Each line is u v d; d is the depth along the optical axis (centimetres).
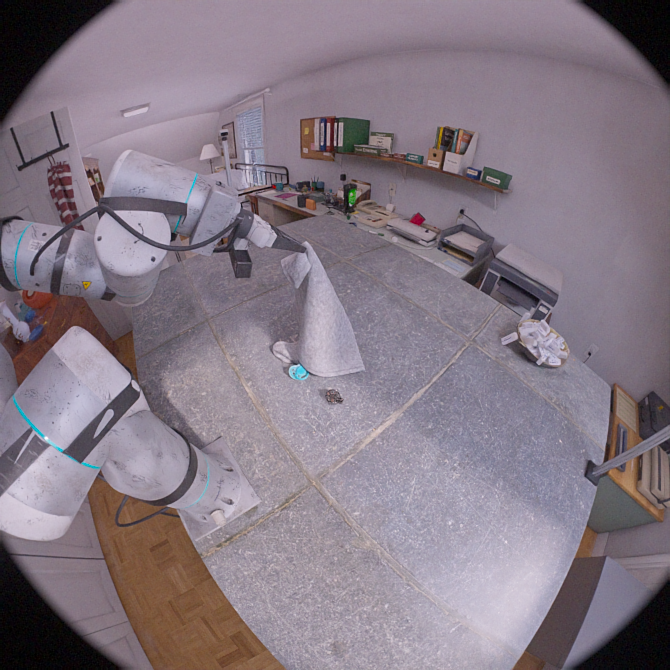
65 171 69.9
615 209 68.2
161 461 21.6
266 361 66.4
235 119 289.6
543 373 66.1
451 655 16.7
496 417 55.7
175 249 23.2
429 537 36.2
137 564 60.4
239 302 84.4
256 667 37.1
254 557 31.9
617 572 29.7
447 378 64.8
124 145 242.7
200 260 107.9
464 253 137.9
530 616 18.9
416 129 133.4
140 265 20.6
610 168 59.7
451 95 100.6
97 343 15.0
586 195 78.4
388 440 52.0
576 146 68.1
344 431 53.3
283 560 32.3
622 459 30.7
